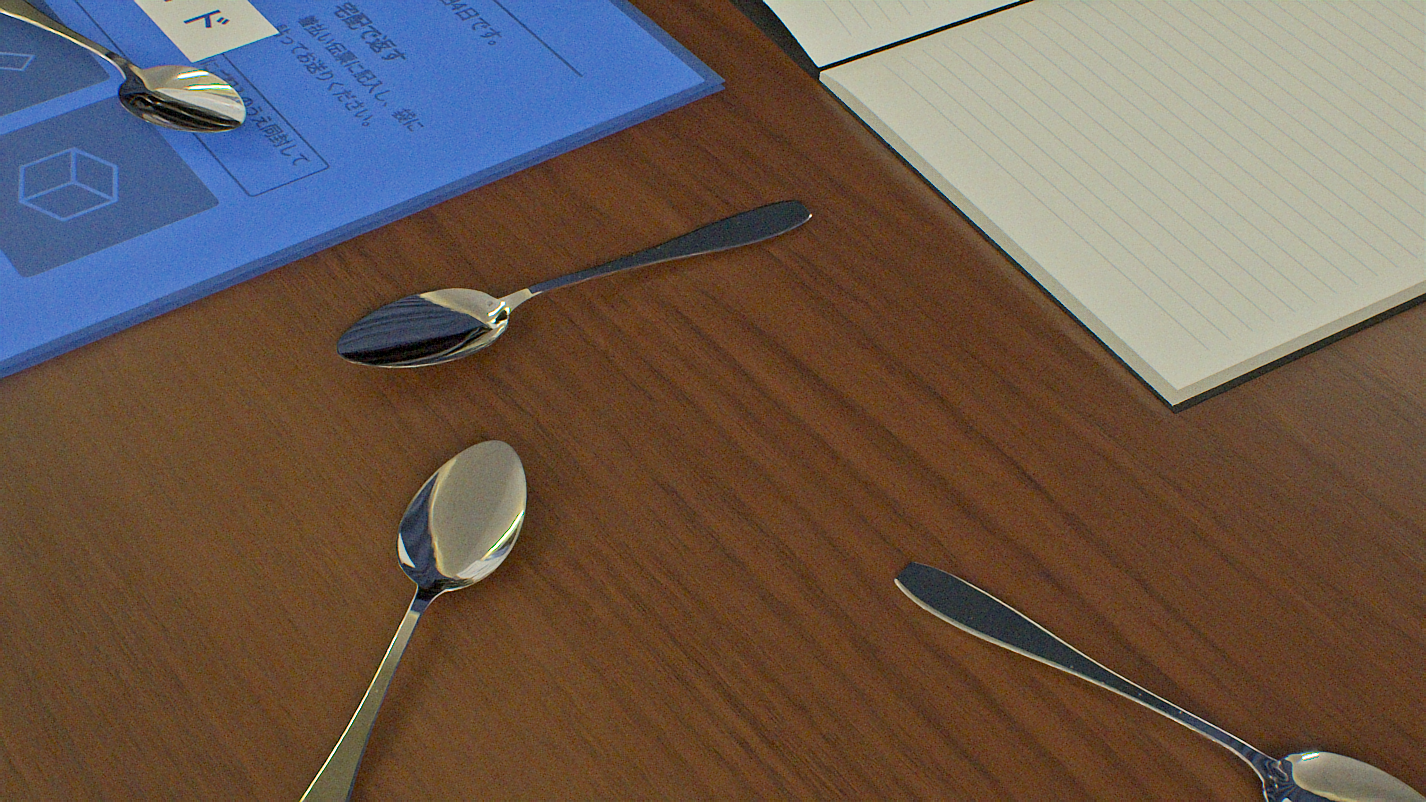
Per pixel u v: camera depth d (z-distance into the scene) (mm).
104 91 538
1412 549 438
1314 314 482
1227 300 485
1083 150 526
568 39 562
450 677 405
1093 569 431
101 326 475
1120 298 484
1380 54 561
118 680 402
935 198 520
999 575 429
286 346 473
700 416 460
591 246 502
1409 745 400
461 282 491
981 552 433
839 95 548
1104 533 438
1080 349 480
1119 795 390
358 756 386
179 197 507
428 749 392
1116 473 451
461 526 430
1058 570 430
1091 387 471
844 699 404
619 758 392
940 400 466
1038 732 400
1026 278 498
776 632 416
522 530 434
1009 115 536
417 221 507
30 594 417
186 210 503
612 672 407
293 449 449
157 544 428
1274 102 543
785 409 463
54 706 397
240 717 396
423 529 428
